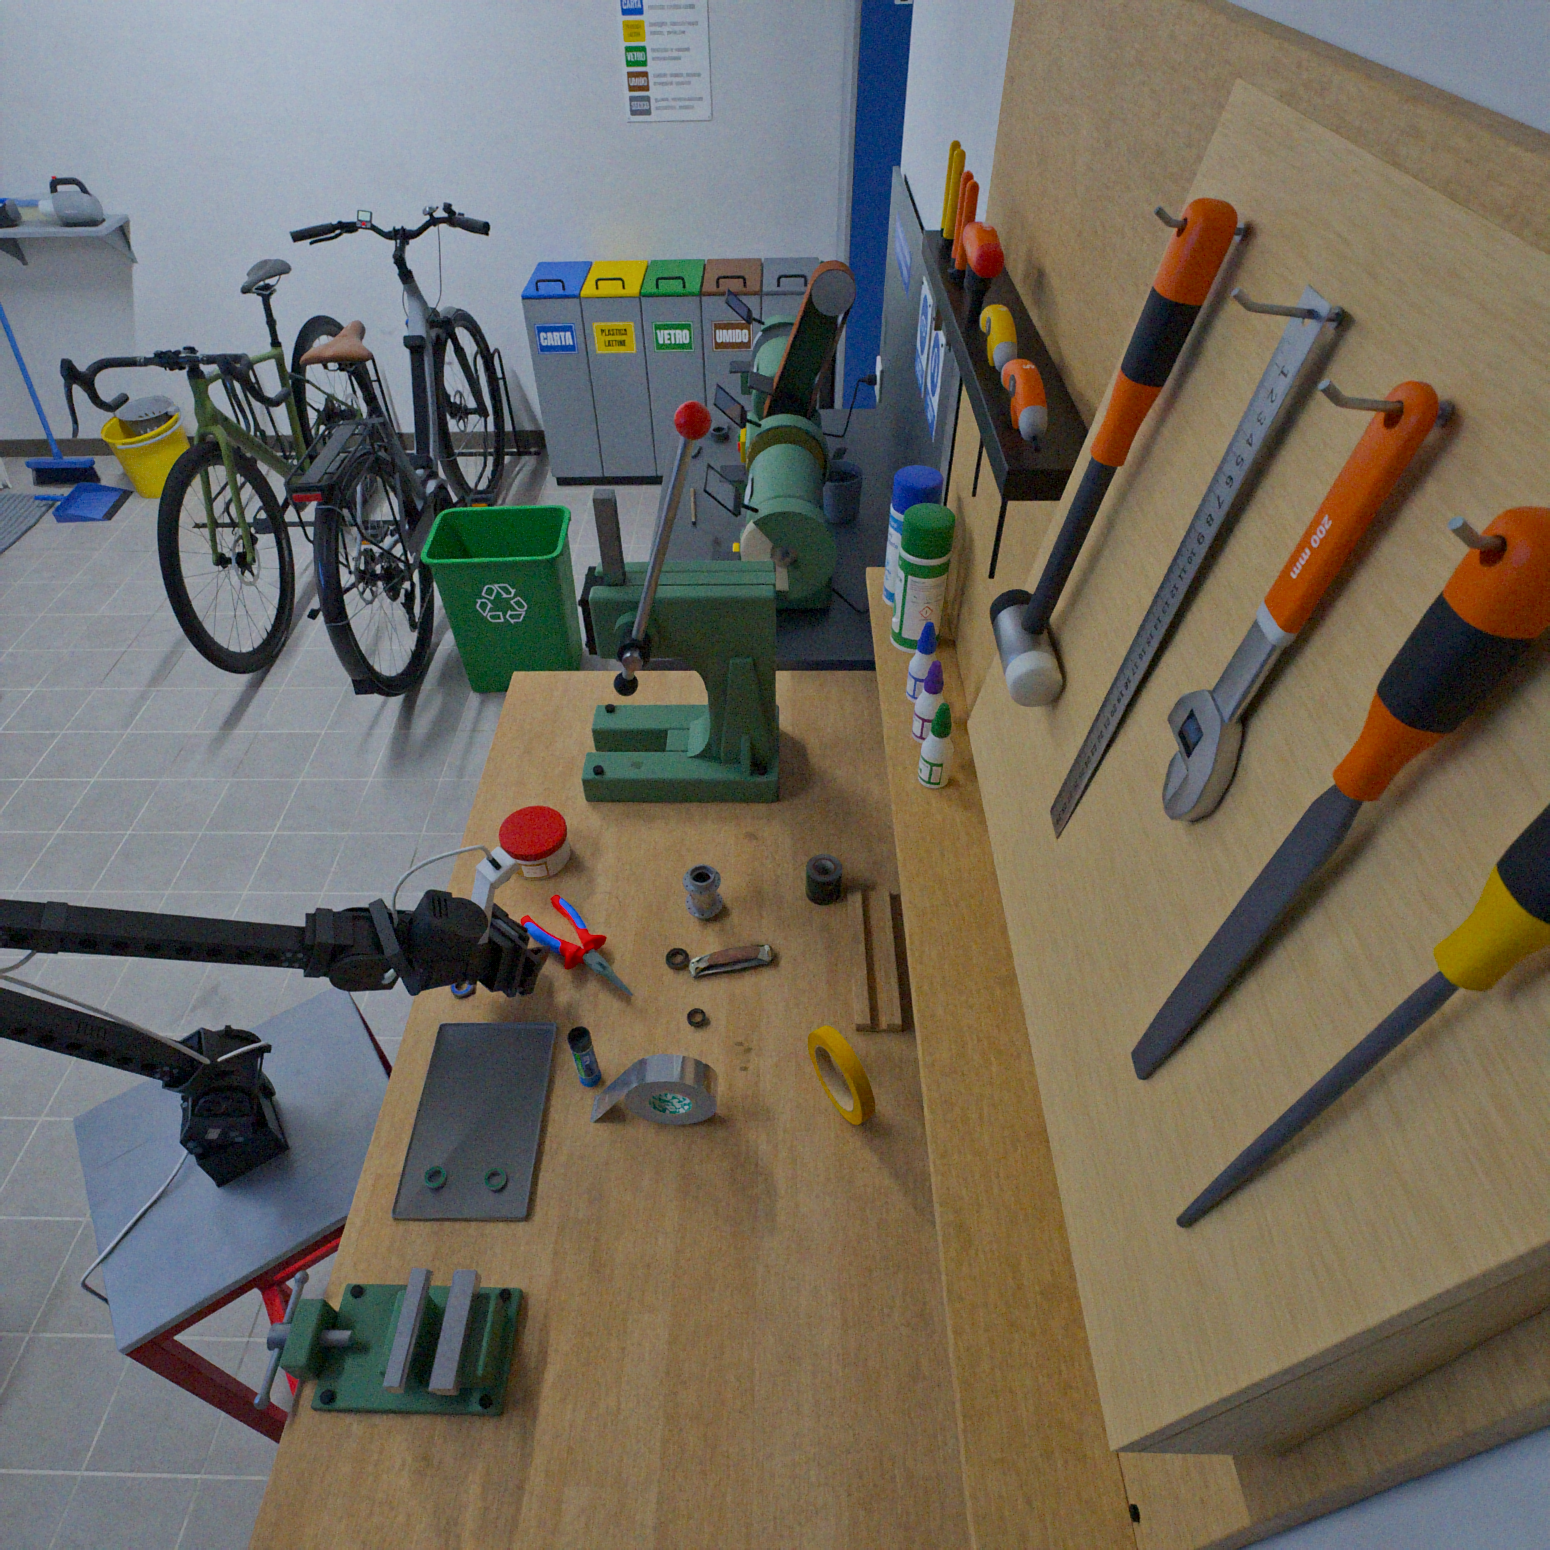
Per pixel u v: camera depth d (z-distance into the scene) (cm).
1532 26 32.9
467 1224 101.6
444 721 295.5
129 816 270.1
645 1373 91.5
